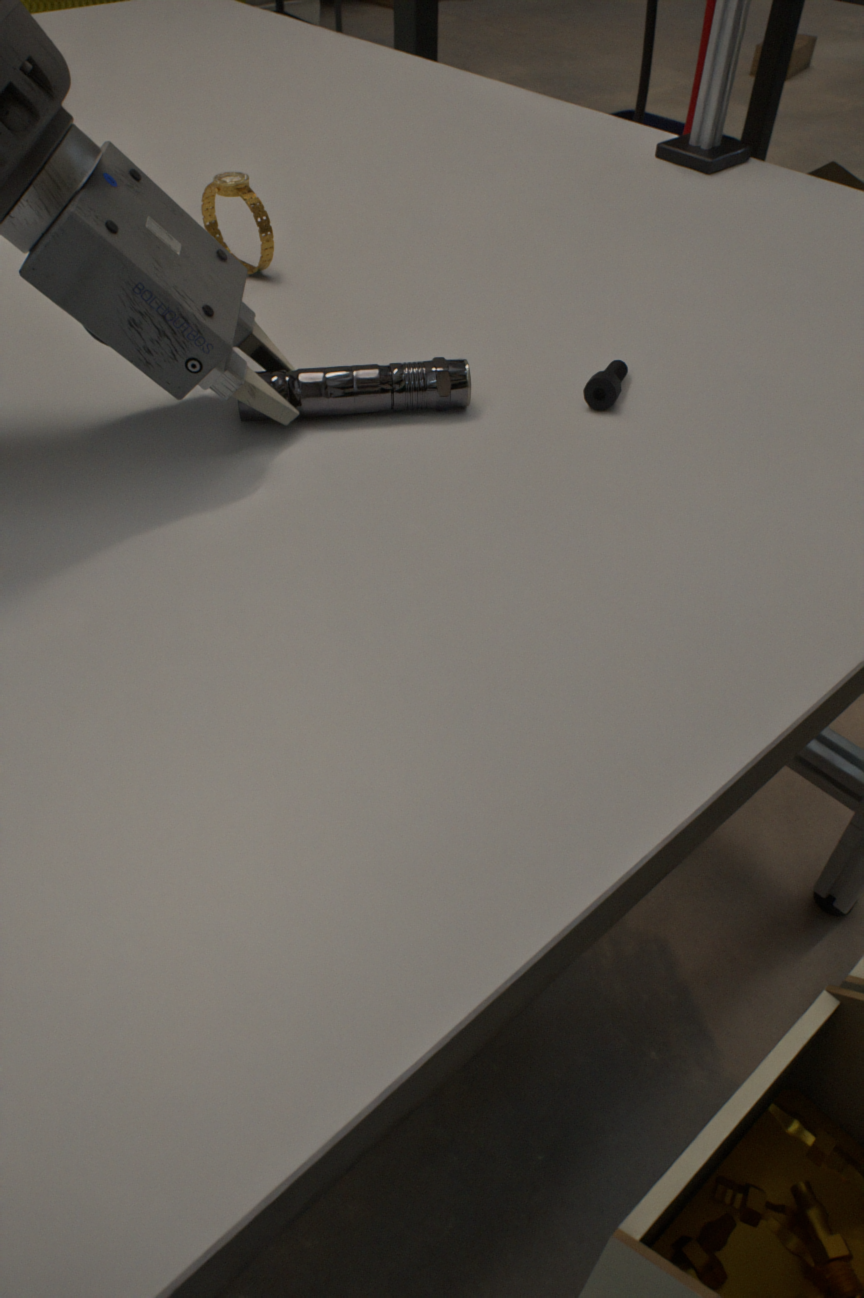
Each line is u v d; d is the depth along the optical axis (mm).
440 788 337
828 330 602
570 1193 926
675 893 1167
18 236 416
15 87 373
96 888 306
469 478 477
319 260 666
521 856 318
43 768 340
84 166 408
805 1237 328
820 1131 355
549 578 422
